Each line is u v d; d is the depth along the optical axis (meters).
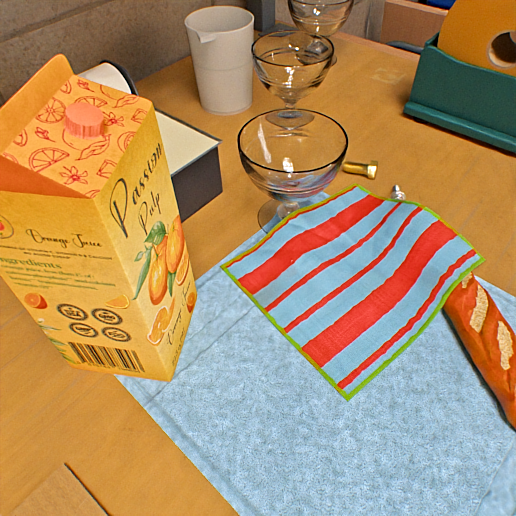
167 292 0.320
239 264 0.434
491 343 0.343
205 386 0.351
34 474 0.312
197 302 0.406
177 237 0.330
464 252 0.407
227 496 0.298
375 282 0.416
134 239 0.251
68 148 0.215
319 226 0.463
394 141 0.574
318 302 0.399
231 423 0.331
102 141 0.226
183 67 0.727
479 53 0.520
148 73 0.728
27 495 0.303
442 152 0.556
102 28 0.629
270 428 0.328
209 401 0.343
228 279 0.424
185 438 0.324
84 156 0.216
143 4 0.662
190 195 0.468
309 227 0.455
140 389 0.351
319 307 0.396
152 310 0.292
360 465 0.310
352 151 0.562
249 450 0.318
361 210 0.483
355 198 0.498
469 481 0.301
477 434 0.322
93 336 0.312
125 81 0.497
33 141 0.210
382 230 0.454
